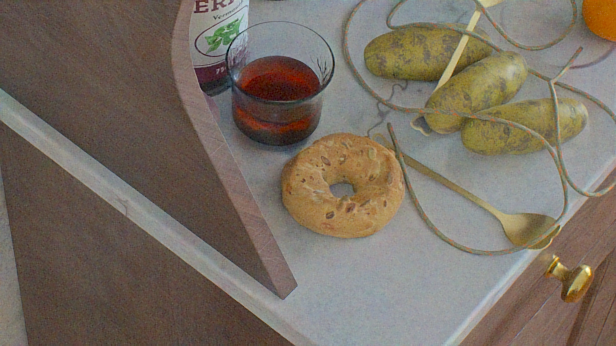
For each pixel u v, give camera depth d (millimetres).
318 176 1034
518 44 1132
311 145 1051
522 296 1108
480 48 1118
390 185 1027
